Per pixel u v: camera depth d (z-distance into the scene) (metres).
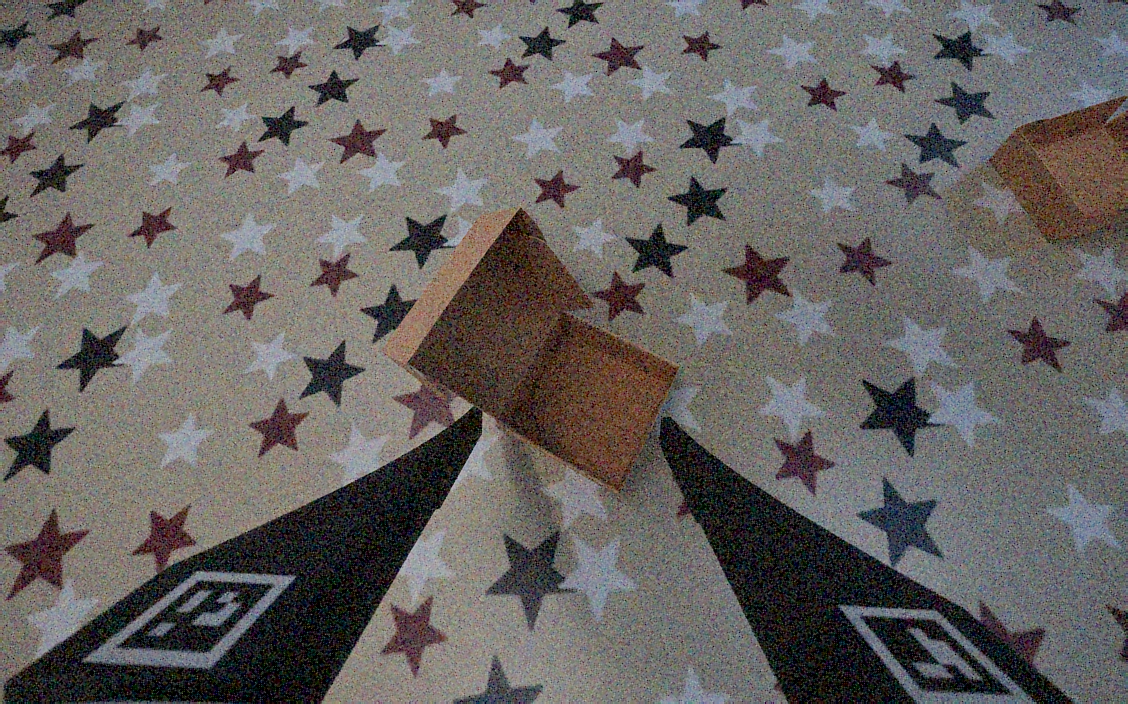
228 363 0.240
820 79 0.297
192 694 0.056
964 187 0.260
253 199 0.281
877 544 0.194
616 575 0.194
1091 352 0.221
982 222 0.251
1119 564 0.187
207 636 0.063
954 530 0.195
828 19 0.318
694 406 0.220
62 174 0.296
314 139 0.297
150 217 0.279
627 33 0.322
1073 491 0.198
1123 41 0.297
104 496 0.217
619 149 0.282
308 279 0.257
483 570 0.197
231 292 0.256
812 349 0.228
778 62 0.304
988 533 0.194
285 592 0.072
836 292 0.239
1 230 0.281
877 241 0.250
